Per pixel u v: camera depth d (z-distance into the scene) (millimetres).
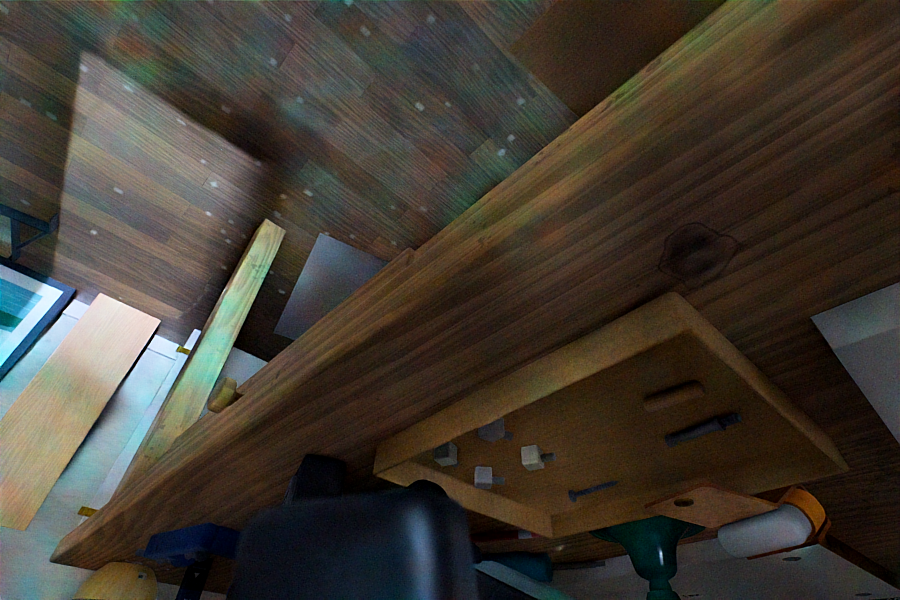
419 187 1053
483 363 234
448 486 330
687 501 293
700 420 259
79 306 1406
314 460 321
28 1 805
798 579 453
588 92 570
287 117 942
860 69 124
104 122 969
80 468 1229
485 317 207
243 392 463
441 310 205
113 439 1312
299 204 1104
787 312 196
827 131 137
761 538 304
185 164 1036
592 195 157
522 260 181
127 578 595
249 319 1442
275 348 1553
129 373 1425
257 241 1082
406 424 287
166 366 1512
